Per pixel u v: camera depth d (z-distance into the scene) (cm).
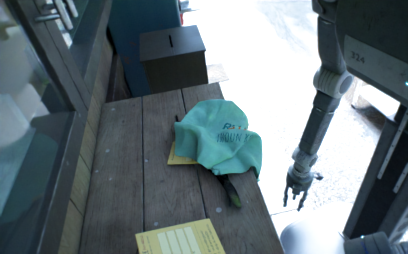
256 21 363.4
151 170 75.4
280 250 56.9
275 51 302.1
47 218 34.0
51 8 44.9
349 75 84.4
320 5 66.8
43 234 32.5
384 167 88.8
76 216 63.3
